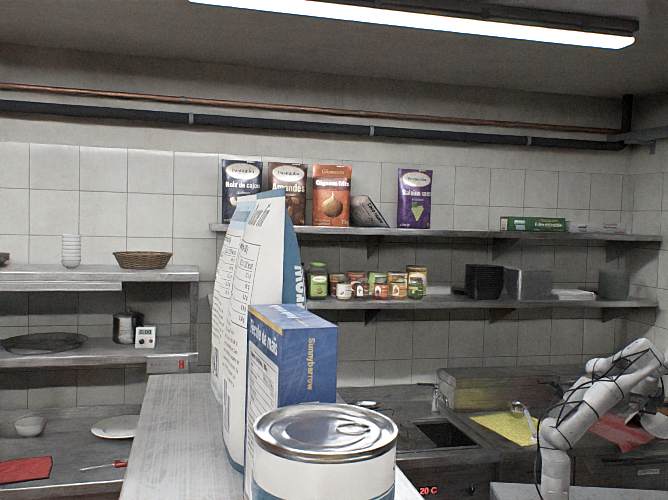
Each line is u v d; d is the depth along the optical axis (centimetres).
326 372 44.7
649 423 276.4
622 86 302.0
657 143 316.3
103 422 259.5
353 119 295.4
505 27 194.0
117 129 269.6
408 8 185.9
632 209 332.6
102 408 271.5
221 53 261.1
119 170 270.5
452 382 293.3
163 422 74.1
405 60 263.2
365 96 296.2
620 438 264.5
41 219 263.9
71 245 242.8
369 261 301.2
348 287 275.2
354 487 33.8
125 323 254.1
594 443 258.1
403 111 301.4
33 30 237.3
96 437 247.6
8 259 253.5
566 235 293.3
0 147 258.6
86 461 224.0
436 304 278.9
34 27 233.3
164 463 62.2
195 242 280.2
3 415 261.9
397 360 307.6
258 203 71.5
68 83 263.8
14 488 201.5
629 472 261.9
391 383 307.5
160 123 273.8
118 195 271.0
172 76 274.0
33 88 255.4
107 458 227.1
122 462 219.7
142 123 271.9
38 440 243.0
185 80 275.4
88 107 256.3
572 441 201.7
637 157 330.0
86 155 266.9
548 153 322.2
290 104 287.5
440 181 308.0
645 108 325.1
